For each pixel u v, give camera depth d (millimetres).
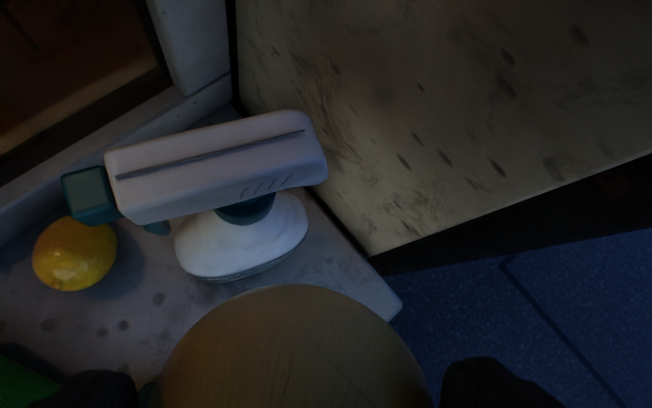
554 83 140
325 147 330
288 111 144
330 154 331
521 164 176
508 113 164
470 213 229
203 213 233
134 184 123
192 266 265
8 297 339
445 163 217
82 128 332
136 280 363
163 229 175
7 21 1202
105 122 337
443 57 171
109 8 1280
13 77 1167
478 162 196
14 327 335
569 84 136
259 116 140
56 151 323
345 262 408
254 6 272
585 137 144
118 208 122
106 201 122
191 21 278
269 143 138
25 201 315
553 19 127
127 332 351
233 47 362
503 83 156
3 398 272
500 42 146
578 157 152
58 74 1196
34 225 354
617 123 132
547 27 130
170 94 355
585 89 133
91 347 343
